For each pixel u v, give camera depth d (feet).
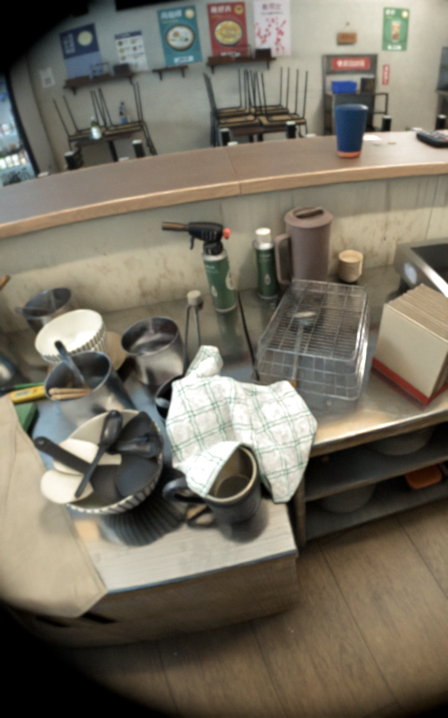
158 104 12.274
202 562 1.656
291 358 2.739
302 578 3.754
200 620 2.650
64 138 12.076
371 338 2.879
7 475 1.983
